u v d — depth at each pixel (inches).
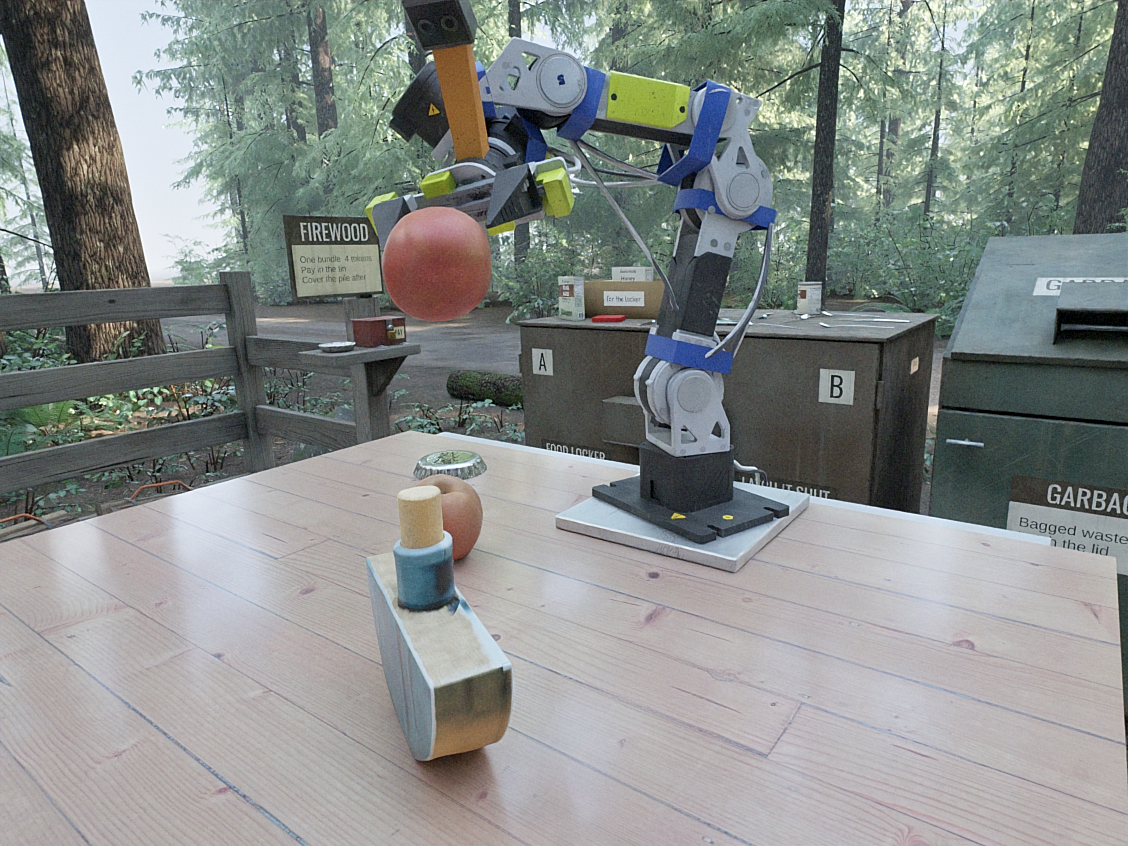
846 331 75.43
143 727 17.29
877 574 24.29
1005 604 22.02
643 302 95.66
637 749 16.05
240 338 115.50
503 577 24.87
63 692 18.81
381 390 98.33
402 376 266.09
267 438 121.33
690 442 27.76
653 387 27.35
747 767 15.39
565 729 16.79
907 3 1032.69
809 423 75.82
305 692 18.52
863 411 72.19
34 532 84.11
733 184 25.84
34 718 17.75
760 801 14.43
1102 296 62.07
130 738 16.90
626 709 17.47
